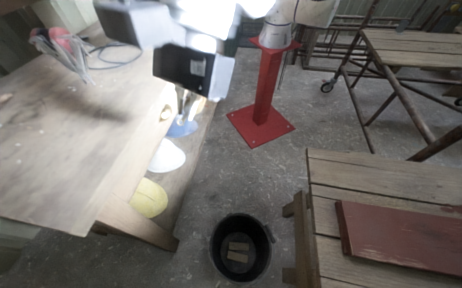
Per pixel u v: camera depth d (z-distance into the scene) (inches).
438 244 18.12
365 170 25.31
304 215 35.34
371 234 18.79
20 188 14.56
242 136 61.05
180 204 40.66
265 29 39.90
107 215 17.95
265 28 39.82
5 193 14.32
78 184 14.68
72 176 15.14
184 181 41.90
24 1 25.90
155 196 36.90
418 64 41.10
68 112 20.10
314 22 34.33
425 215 19.84
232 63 10.69
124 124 18.78
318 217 21.57
